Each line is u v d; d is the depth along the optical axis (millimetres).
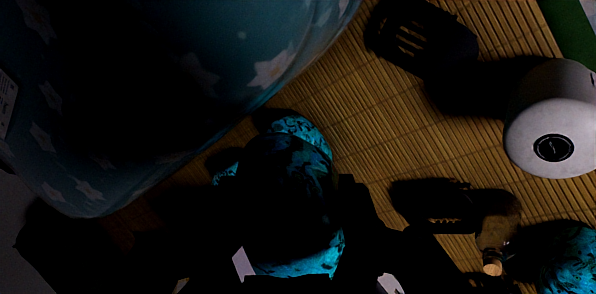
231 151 599
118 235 1030
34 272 1205
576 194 364
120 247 1070
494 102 359
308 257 180
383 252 153
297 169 186
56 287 1011
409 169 446
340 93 440
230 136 581
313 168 192
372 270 127
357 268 129
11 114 375
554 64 293
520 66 333
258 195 177
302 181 182
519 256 430
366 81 416
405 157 440
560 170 256
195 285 438
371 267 129
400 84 398
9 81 338
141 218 898
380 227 154
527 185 384
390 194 479
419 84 387
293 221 173
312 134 456
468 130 386
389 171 462
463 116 381
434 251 142
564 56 313
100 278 1030
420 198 424
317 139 460
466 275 484
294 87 470
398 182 463
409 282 153
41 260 982
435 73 346
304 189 179
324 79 442
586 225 375
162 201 801
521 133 257
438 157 419
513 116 262
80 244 1017
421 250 143
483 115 371
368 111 434
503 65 339
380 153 455
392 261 153
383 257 154
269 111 512
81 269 1006
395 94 406
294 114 492
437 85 378
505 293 431
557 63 294
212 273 126
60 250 987
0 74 339
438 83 350
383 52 360
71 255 998
